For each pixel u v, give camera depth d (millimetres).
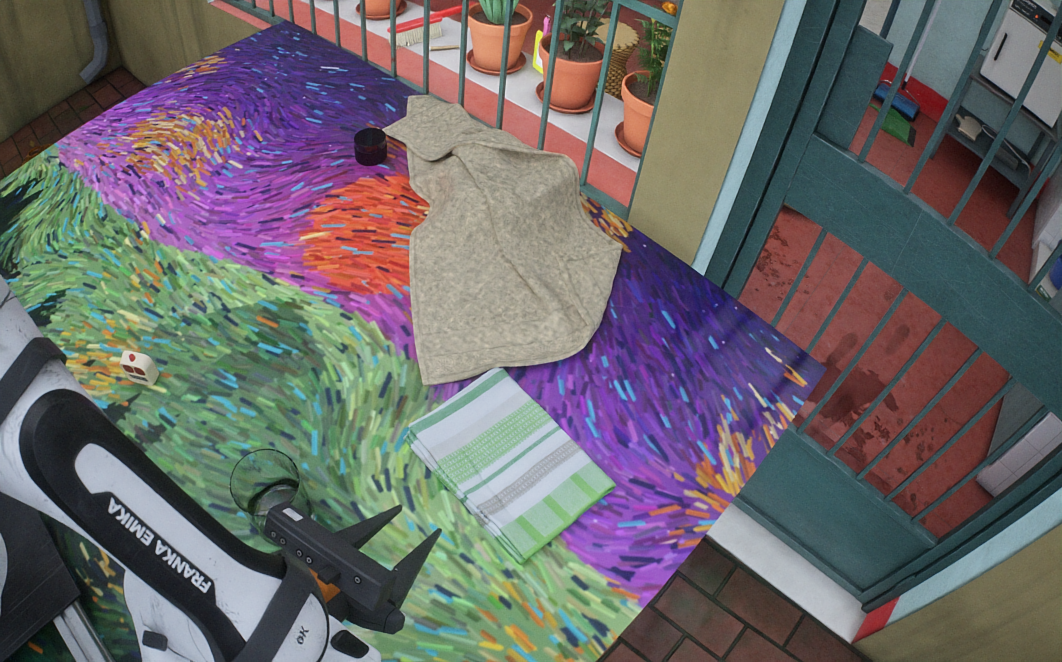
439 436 858
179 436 838
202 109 1272
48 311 935
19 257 998
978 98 3023
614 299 1043
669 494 859
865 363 2167
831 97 957
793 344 1025
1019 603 1042
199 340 932
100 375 877
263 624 363
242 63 1387
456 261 1049
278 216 1092
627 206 1382
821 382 2101
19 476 279
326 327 966
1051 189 2791
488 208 1033
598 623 752
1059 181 2668
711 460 893
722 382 970
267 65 1382
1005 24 2284
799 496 1609
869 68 873
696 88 984
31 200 1089
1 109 2458
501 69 1309
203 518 356
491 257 1050
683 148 1079
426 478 845
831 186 1046
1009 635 1105
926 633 1322
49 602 628
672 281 1077
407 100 1314
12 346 291
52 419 288
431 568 776
